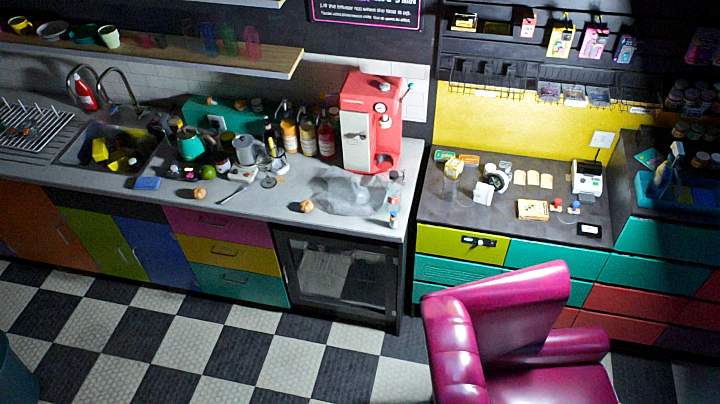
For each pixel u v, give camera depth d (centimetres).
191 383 273.9
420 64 226.1
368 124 219.4
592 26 193.0
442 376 156.2
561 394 214.3
